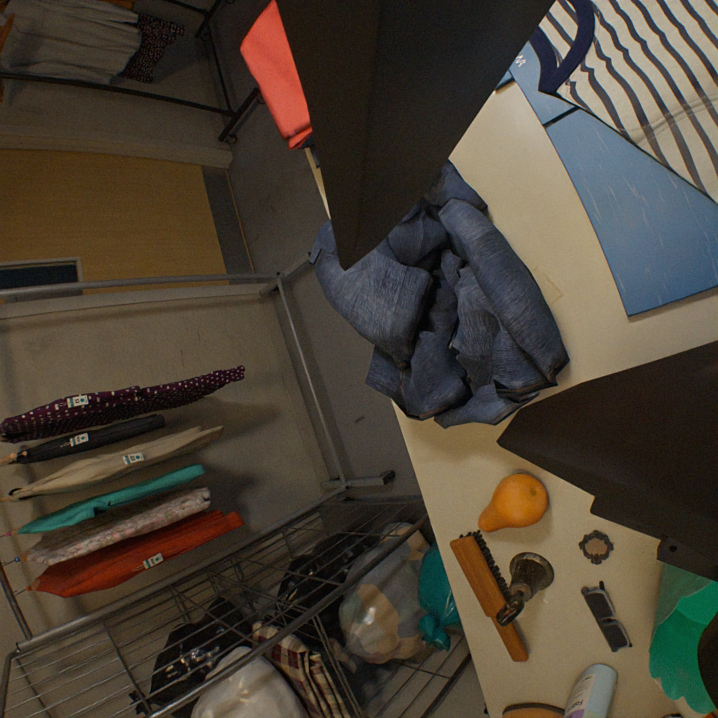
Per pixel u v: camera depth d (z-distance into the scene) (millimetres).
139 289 1650
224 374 1305
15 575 929
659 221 289
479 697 1050
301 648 883
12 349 1132
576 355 381
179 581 1306
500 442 74
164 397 1187
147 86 1830
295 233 1894
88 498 1104
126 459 890
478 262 330
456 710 1025
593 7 261
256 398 1877
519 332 322
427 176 58
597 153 313
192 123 2019
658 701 324
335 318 1807
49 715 782
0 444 1027
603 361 362
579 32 280
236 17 1948
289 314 1786
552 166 356
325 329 1866
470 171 422
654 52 240
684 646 273
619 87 275
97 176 1592
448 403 419
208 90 2171
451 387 415
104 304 1431
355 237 57
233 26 1982
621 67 267
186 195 1963
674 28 218
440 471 531
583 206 345
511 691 492
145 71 1678
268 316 2060
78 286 1124
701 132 236
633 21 241
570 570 413
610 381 60
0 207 1218
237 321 1919
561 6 284
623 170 301
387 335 430
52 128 1362
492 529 450
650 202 291
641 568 349
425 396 422
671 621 299
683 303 295
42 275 3588
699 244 267
